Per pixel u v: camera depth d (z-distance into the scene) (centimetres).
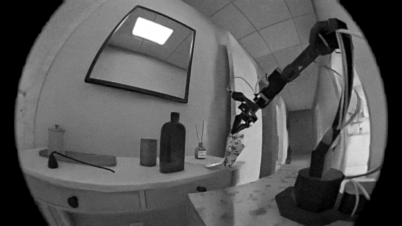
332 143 10.5
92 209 13.1
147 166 36.1
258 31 114.2
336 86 83.8
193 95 76.6
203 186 38.5
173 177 29.3
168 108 63.8
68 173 11.7
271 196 21.6
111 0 27.4
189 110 73.5
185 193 33.1
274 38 117.3
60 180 8.0
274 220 12.0
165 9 62.0
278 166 278.6
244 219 14.5
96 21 27.5
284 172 39.0
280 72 26.3
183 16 75.4
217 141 88.7
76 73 28.2
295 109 462.5
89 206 12.9
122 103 46.7
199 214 17.1
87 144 33.3
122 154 44.7
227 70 109.0
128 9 40.5
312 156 14.5
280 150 298.4
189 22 79.9
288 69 23.2
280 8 60.0
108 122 41.6
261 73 197.6
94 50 33.1
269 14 76.8
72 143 27.6
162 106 61.4
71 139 27.4
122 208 19.2
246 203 20.5
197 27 86.4
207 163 50.8
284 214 12.1
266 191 25.0
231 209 18.6
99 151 37.1
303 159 312.8
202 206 20.3
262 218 13.6
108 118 41.7
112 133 42.6
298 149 439.9
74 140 28.6
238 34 129.0
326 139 12.0
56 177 7.3
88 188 12.8
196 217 18.5
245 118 36.0
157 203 26.3
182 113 69.8
